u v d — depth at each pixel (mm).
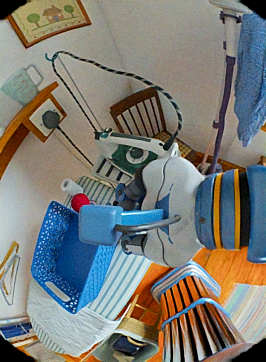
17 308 255
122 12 246
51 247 308
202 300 324
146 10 216
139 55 541
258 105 192
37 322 178
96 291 247
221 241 57
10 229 352
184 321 250
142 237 129
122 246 150
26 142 367
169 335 203
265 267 534
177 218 66
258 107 196
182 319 270
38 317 199
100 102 644
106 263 282
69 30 230
